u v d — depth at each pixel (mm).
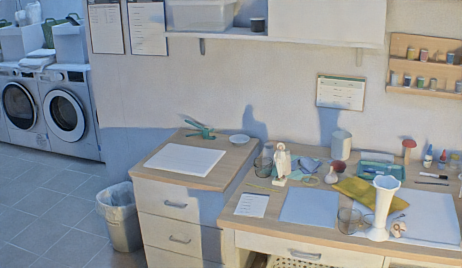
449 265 1177
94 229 2492
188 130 2088
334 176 1557
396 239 1236
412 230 1275
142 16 1919
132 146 2285
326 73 1746
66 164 3326
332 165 1653
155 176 1650
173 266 1862
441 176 1575
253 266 2190
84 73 3017
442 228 1274
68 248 2304
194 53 1917
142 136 2230
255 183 1588
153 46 1967
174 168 1686
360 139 1816
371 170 1637
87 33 2075
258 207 1424
